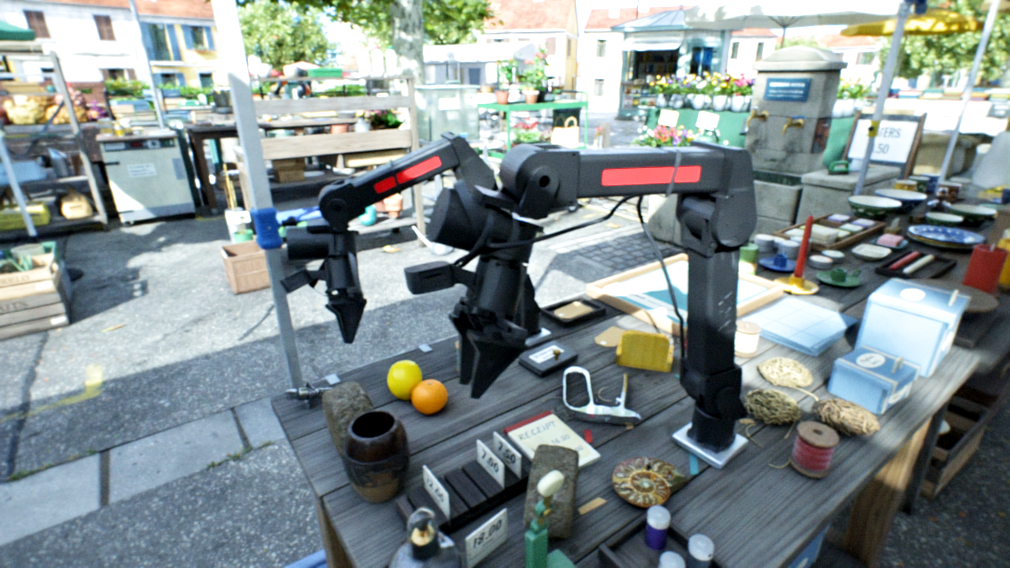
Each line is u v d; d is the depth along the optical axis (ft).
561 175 1.747
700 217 2.050
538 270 12.055
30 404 7.277
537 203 1.734
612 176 1.823
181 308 10.224
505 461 2.385
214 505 5.559
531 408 2.916
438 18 31.443
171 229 15.388
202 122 16.417
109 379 7.863
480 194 1.748
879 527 3.848
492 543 2.031
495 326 1.765
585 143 16.169
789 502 2.266
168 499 5.640
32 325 9.195
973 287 4.527
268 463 6.153
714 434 2.480
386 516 2.213
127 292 10.983
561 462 2.027
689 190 1.937
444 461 2.523
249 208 12.404
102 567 4.866
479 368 1.777
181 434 6.667
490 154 15.258
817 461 2.353
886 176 10.882
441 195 1.786
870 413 2.697
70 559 4.948
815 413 2.851
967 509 5.432
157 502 5.602
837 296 4.626
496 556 2.025
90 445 6.468
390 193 2.933
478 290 1.818
